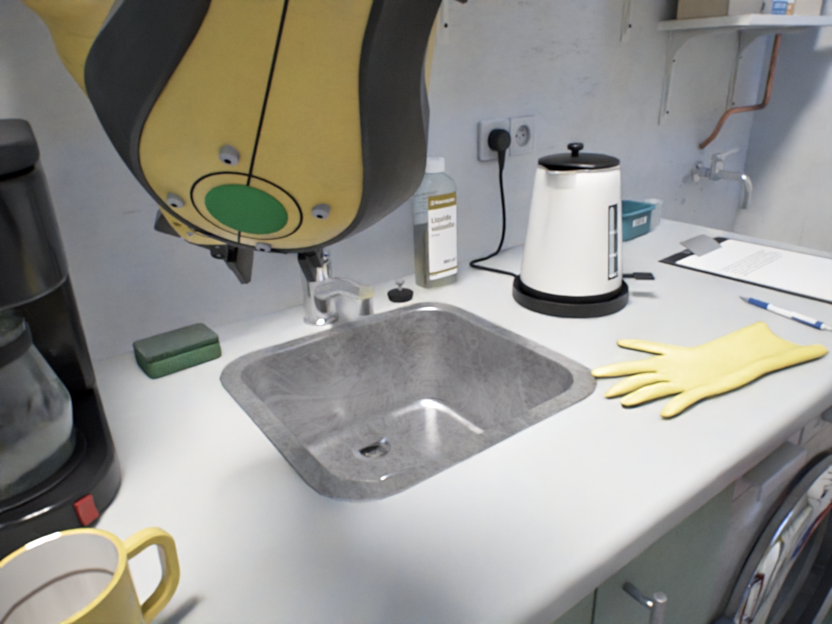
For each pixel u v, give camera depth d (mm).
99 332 794
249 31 130
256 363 784
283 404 825
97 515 510
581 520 499
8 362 469
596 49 1193
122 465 588
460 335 900
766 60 1568
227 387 719
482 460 577
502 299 957
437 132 1023
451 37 984
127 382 743
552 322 869
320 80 139
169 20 130
